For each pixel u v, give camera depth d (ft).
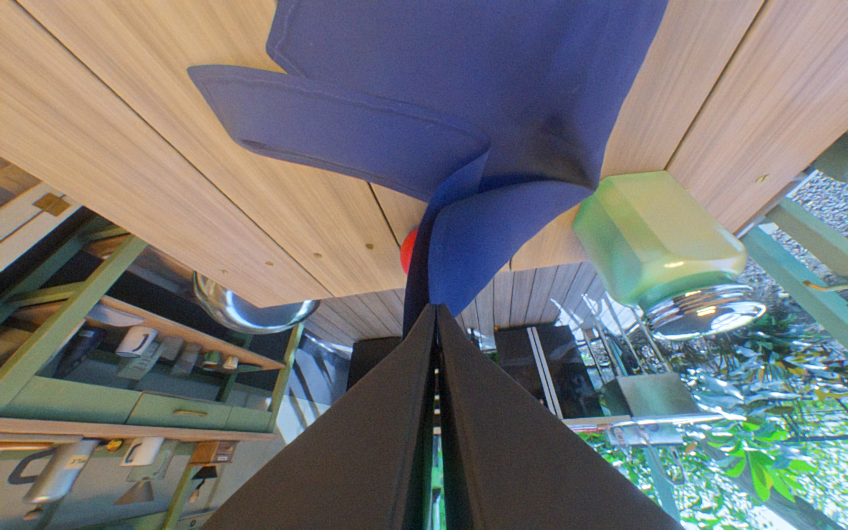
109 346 3.849
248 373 5.984
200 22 0.372
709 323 0.443
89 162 0.536
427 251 0.427
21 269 3.175
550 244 0.819
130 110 0.463
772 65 0.445
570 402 6.372
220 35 0.384
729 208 0.722
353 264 0.863
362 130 0.471
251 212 0.663
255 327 2.188
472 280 0.356
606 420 5.791
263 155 0.534
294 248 0.784
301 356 7.866
